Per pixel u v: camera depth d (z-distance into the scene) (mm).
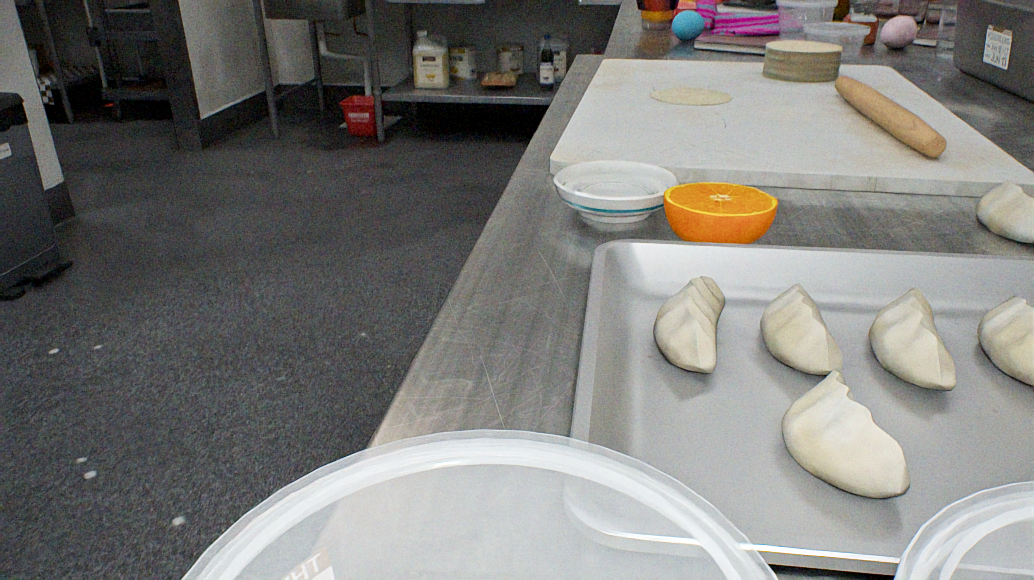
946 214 554
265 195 3358
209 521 1547
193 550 1477
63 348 2173
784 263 432
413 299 2438
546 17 4433
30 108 2879
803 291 381
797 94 863
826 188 605
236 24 4295
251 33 4465
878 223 539
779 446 312
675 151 658
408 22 4484
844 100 834
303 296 2462
